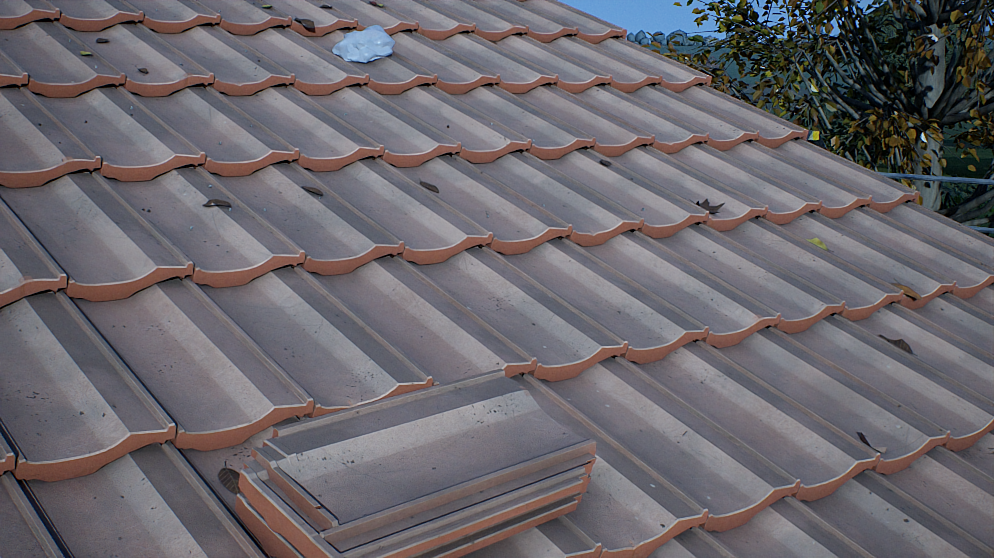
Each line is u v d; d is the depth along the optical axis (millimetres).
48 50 2587
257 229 2054
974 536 1763
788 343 2212
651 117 3150
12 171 2042
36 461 1420
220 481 1509
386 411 1579
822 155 3237
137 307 1818
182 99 2557
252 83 2677
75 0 2909
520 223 2359
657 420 1862
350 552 1315
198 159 2243
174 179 2200
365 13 3380
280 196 2254
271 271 1979
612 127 2987
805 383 2101
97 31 2809
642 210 2592
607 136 2953
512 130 2764
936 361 2311
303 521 1344
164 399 1596
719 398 1987
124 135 2299
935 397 2144
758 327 2215
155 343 1733
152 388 1612
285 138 2466
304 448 1455
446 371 1826
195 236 2023
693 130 3106
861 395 2058
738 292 2302
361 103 2763
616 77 3416
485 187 2469
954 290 2616
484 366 1852
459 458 1542
